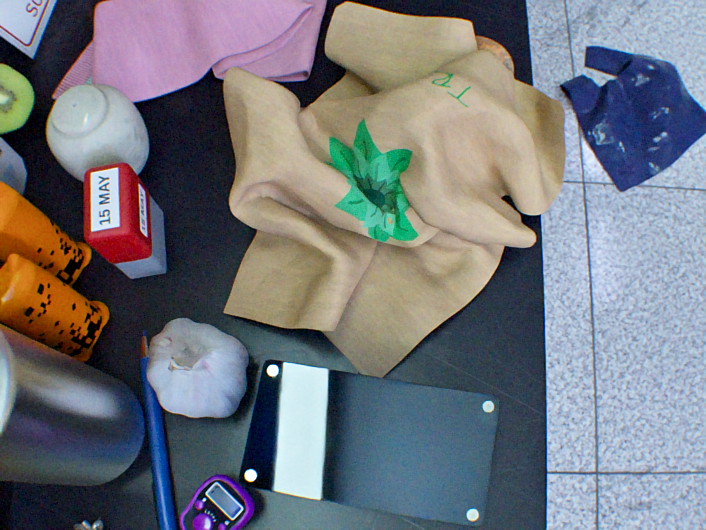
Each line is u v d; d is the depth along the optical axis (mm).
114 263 383
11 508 375
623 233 1366
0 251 337
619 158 1413
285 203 396
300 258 400
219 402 357
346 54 420
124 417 343
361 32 416
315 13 460
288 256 405
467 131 374
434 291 395
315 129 398
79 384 296
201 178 437
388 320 393
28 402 244
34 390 249
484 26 467
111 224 350
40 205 437
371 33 415
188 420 389
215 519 341
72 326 365
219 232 425
